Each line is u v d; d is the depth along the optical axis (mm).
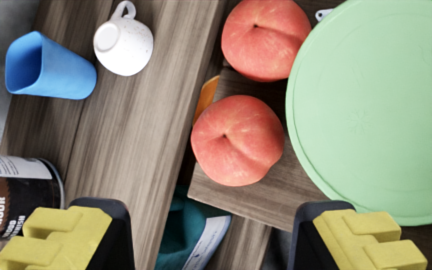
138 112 491
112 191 495
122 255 85
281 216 420
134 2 512
